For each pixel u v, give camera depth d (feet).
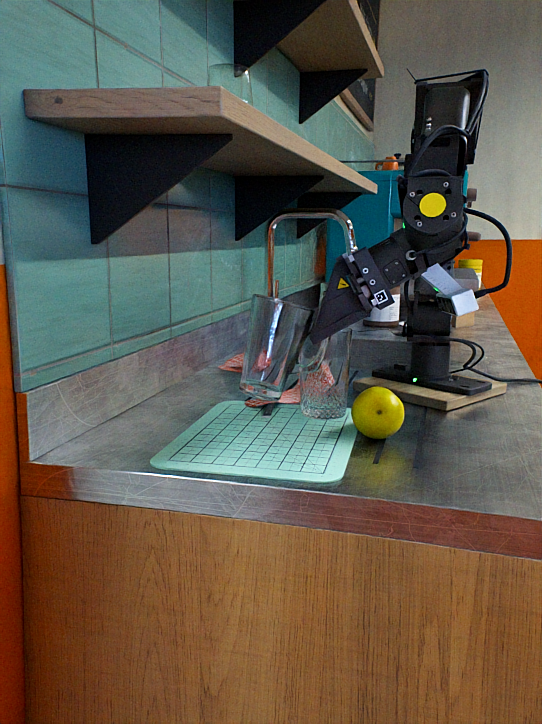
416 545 2.167
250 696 2.420
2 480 2.426
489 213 11.763
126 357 3.150
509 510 2.111
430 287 3.380
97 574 2.495
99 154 2.745
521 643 2.138
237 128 2.464
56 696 2.631
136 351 3.277
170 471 2.391
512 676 2.164
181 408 3.228
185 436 2.764
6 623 2.524
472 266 9.658
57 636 2.585
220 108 2.206
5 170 2.299
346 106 9.035
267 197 4.556
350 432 2.845
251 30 4.393
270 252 4.820
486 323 6.391
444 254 2.522
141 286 3.303
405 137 11.886
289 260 6.284
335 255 7.376
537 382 3.903
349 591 2.254
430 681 2.237
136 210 2.748
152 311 3.439
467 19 11.348
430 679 2.236
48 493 2.487
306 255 7.010
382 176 7.105
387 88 11.824
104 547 2.468
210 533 2.349
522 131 11.423
